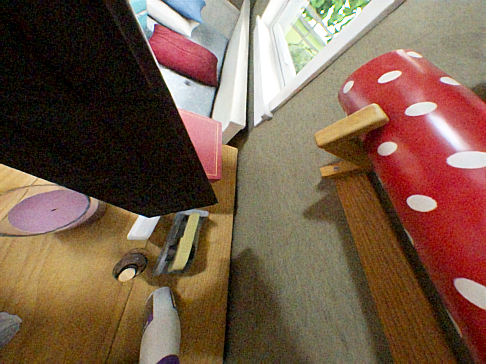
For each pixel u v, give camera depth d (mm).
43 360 167
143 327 175
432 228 58
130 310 218
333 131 93
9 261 182
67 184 69
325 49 263
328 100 238
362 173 153
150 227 188
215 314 272
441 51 139
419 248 65
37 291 183
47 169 58
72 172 63
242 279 287
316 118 248
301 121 278
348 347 132
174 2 817
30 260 190
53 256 201
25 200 177
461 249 51
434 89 71
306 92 292
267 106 384
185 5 830
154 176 79
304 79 290
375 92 89
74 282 201
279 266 222
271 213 273
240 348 239
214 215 352
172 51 710
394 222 131
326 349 145
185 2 823
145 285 238
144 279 240
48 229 177
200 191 110
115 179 75
